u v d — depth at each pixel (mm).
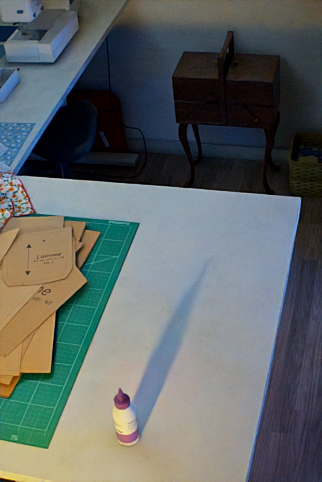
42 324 1488
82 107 2911
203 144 3609
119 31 3332
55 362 1429
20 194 1840
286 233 1642
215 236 1658
